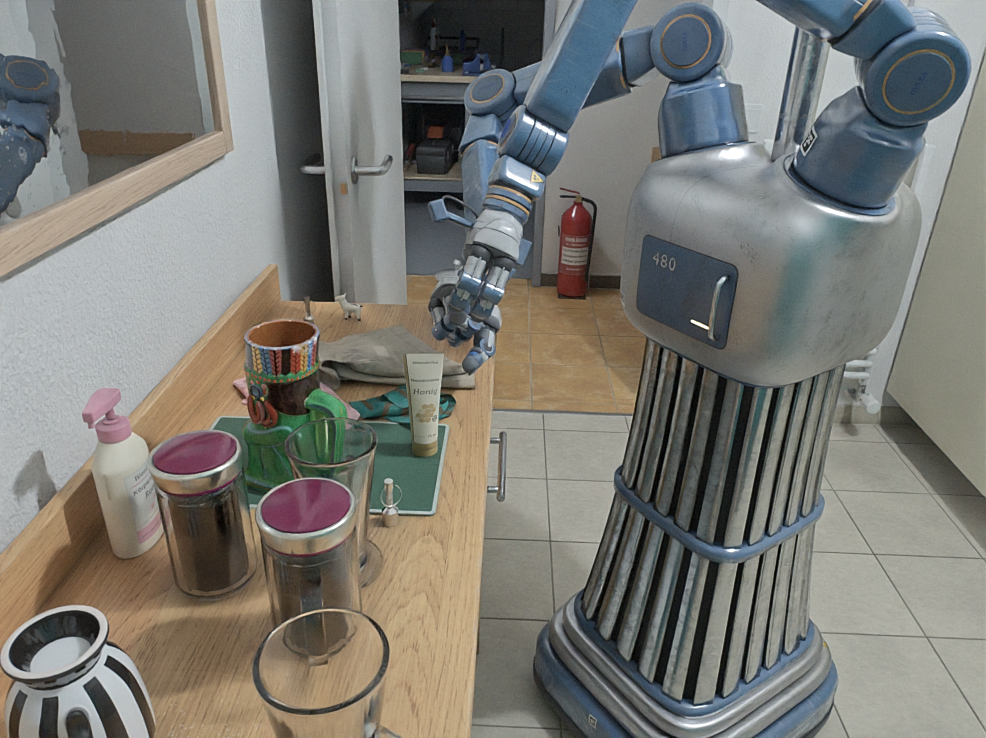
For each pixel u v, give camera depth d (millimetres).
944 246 2313
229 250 1221
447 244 4540
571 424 2671
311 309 1355
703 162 1114
